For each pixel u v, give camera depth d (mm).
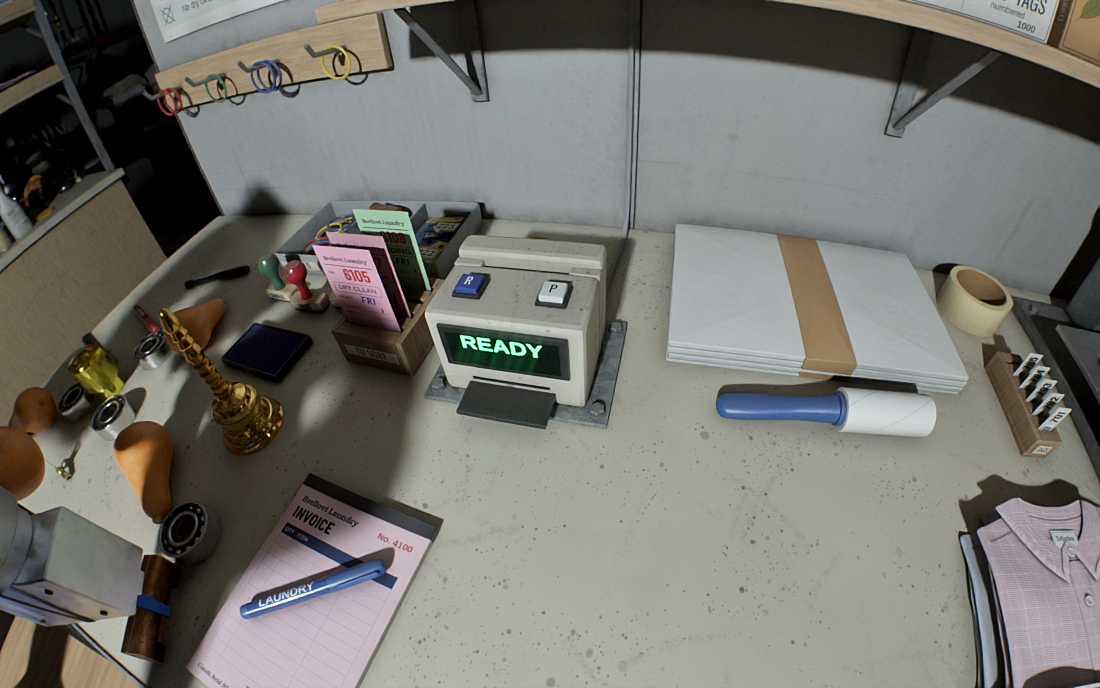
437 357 525
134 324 619
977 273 523
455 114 623
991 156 458
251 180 788
